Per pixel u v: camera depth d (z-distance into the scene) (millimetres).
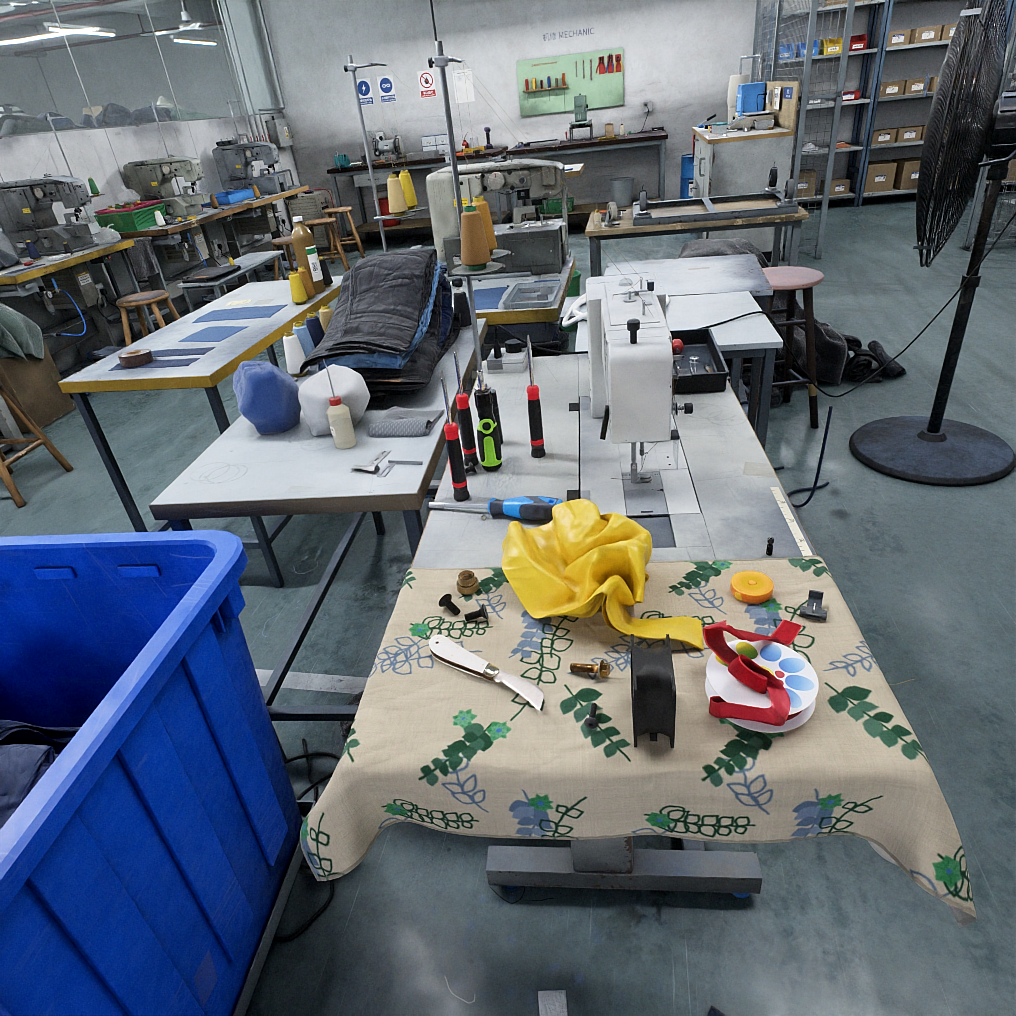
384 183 7221
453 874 1357
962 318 2304
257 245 7169
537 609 843
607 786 643
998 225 5595
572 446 1235
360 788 682
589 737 677
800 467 2581
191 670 918
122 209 4845
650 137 6592
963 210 2102
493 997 1164
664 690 627
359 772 674
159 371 1928
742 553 911
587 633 807
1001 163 2052
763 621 792
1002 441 2531
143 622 1137
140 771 812
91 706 1254
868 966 1147
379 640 1981
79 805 726
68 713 1271
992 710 1559
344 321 1658
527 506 1016
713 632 733
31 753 927
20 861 613
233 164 6278
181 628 864
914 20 6410
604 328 1064
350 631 2029
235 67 6687
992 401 2888
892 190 6821
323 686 1843
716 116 7062
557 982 1174
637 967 1181
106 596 1117
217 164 6300
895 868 1280
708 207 3898
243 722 1057
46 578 1103
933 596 1902
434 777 664
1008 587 1902
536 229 2367
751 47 6712
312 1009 1177
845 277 4739
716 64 6829
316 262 2528
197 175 5198
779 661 705
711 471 1106
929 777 606
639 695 628
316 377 1386
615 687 730
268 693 1583
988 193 2114
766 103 5798
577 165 5743
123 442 3492
